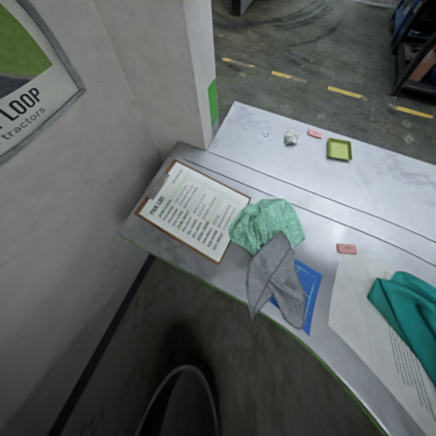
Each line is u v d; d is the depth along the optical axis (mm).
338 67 2721
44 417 1120
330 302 666
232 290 682
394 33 3135
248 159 941
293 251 716
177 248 751
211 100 855
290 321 636
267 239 722
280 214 763
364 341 636
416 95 2450
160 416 1181
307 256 733
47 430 1179
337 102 2399
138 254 1331
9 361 833
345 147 964
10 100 518
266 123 1047
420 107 2350
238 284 691
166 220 800
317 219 801
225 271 712
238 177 895
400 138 2131
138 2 568
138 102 914
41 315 845
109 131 832
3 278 677
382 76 2627
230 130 1026
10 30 486
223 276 704
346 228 781
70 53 610
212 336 1347
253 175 900
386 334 646
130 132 941
